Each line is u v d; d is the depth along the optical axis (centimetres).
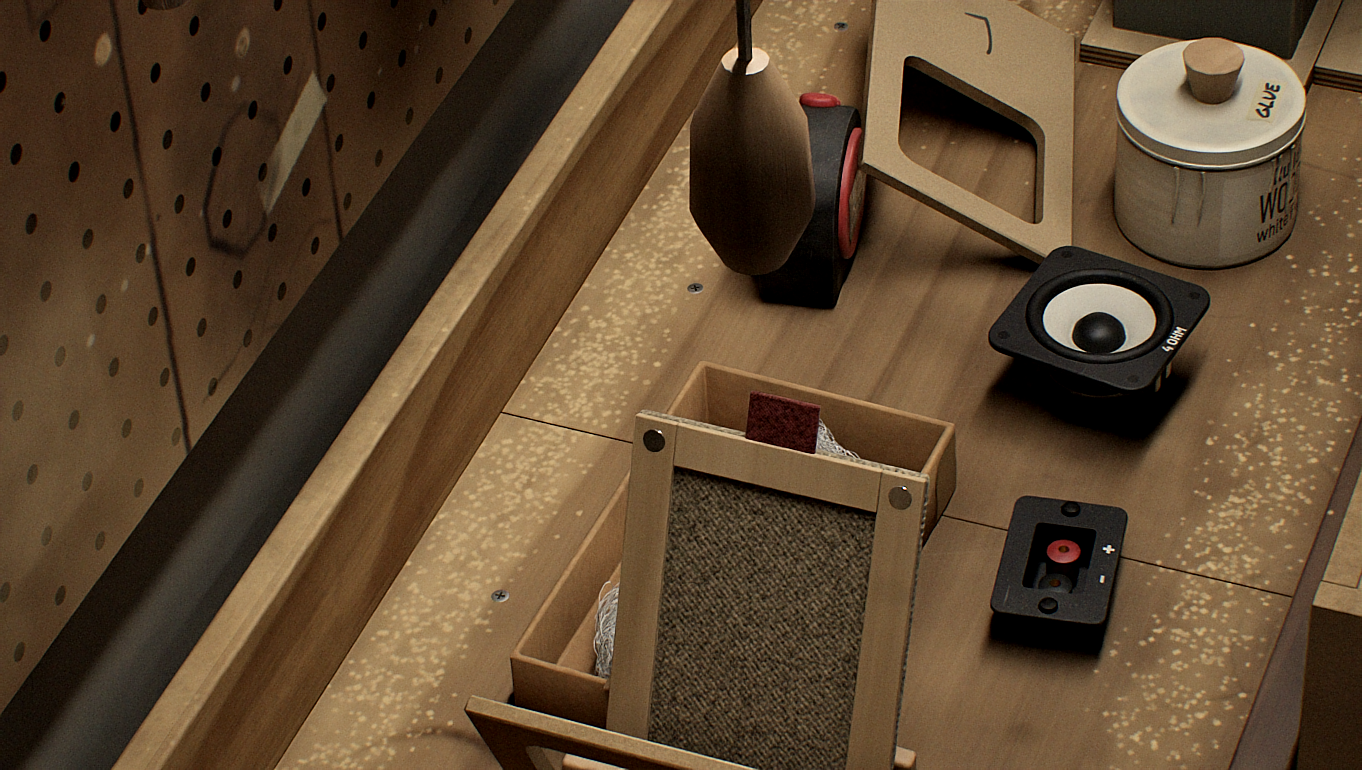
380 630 132.9
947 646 130.7
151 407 113.5
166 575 123.1
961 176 151.3
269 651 125.1
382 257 134.8
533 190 140.8
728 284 146.8
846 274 146.9
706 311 145.6
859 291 146.0
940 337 143.6
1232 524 134.8
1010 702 128.5
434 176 137.8
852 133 144.1
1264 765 121.4
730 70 60.1
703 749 119.9
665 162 153.1
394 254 135.8
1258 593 132.0
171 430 115.1
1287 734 122.4
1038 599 129.2
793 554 116.5
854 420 136.5
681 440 116.4
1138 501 136.0
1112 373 135.6
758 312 145.4
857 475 114.5
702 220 61.8
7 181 101.9
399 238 135.9
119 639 120.7
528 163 142.1
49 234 104.9
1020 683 129.2
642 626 119.0
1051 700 128.5
